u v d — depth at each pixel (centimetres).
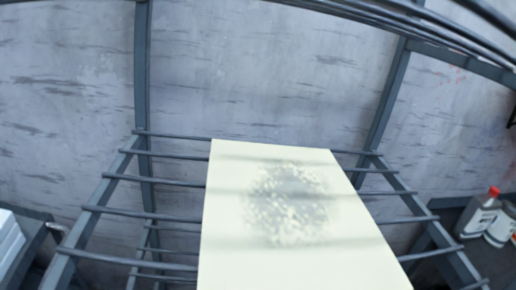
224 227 26.3
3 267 33.2
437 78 53.5
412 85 53.7
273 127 54.5
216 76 48.0
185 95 48.9
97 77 44.6
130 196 58.8
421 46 41.1
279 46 46.7
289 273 22.2
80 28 39.7
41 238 44.8
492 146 67.8
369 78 51.7
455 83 54.8
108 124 49.5
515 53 52.4
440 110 57.9
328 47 47.7
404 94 54.5
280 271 22.3
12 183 52.9
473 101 58.1
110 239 65.6
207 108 50.8
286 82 50.2
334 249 25.7
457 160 67.6
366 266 23.9
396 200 71.2
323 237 27.1
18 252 39.6
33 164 51.2
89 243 65.9
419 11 13.5
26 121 45.9
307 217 29.8
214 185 32.4
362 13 26.0
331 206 32.4
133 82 46.2
